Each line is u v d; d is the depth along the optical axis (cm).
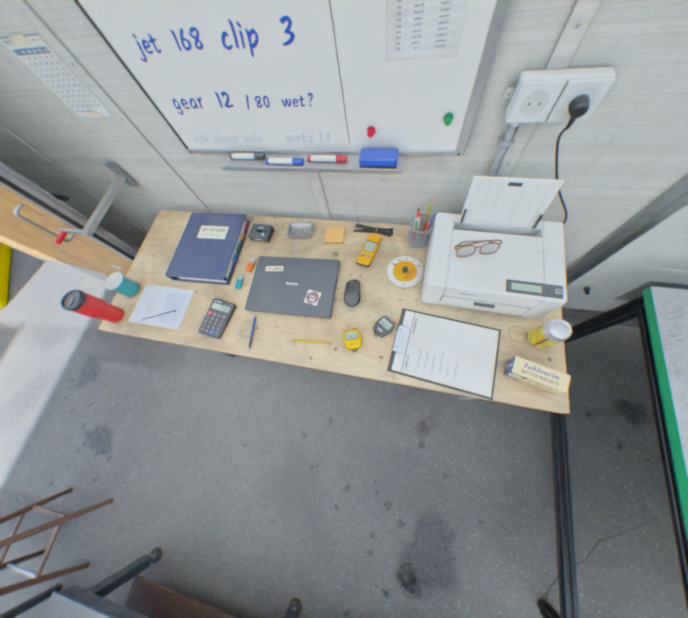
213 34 59.7
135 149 100.6
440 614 125.2
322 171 81.1
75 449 179.9
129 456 172.9
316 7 52.4
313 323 94.3
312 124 75.1
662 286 115.6
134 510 160.8
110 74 75.5
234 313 100.4
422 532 137.1
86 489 169.4
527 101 58.5
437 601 127.0
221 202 121.1
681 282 111.3
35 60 75.7
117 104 84.0
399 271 95.9
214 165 100.6
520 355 80.7
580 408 146.3
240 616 125.3
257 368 181.5
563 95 56.3
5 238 176.5
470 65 56.3
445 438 150.6
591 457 137.9
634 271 110.4
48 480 175.0
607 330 158.3
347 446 156.4
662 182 74.5
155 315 104.8
